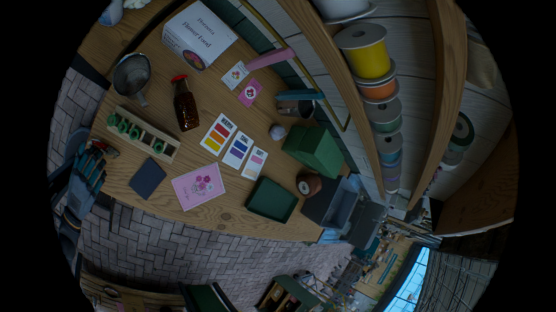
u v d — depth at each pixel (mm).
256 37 393
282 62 473
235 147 505
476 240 509
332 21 156
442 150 234
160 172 354
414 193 540
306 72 328
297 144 598
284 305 2269
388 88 236
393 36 190
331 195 766
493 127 125
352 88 262
